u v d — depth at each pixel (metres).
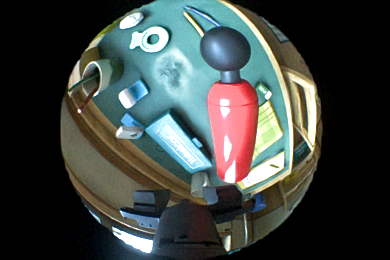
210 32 0.074
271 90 0.264
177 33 0.199
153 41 0.208
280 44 0.643
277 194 1.213
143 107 0.303
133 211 0.105
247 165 0.142
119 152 0.351
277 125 0.318
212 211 0.111
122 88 0.270
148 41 0.206
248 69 0.241
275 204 1.103
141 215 0.098
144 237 0.257
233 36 0.067
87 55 0.141
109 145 0.332
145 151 0.395
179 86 0.272
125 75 0.251
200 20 0.177
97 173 0.249
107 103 0.292
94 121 0.306
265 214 1.093
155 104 0.299
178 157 0.357
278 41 0.627
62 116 0.160
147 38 0.196
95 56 0.183
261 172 0.455
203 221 0.071
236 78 0.100
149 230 0.254
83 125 0.267
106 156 0.307
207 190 0.159
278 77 0.240
